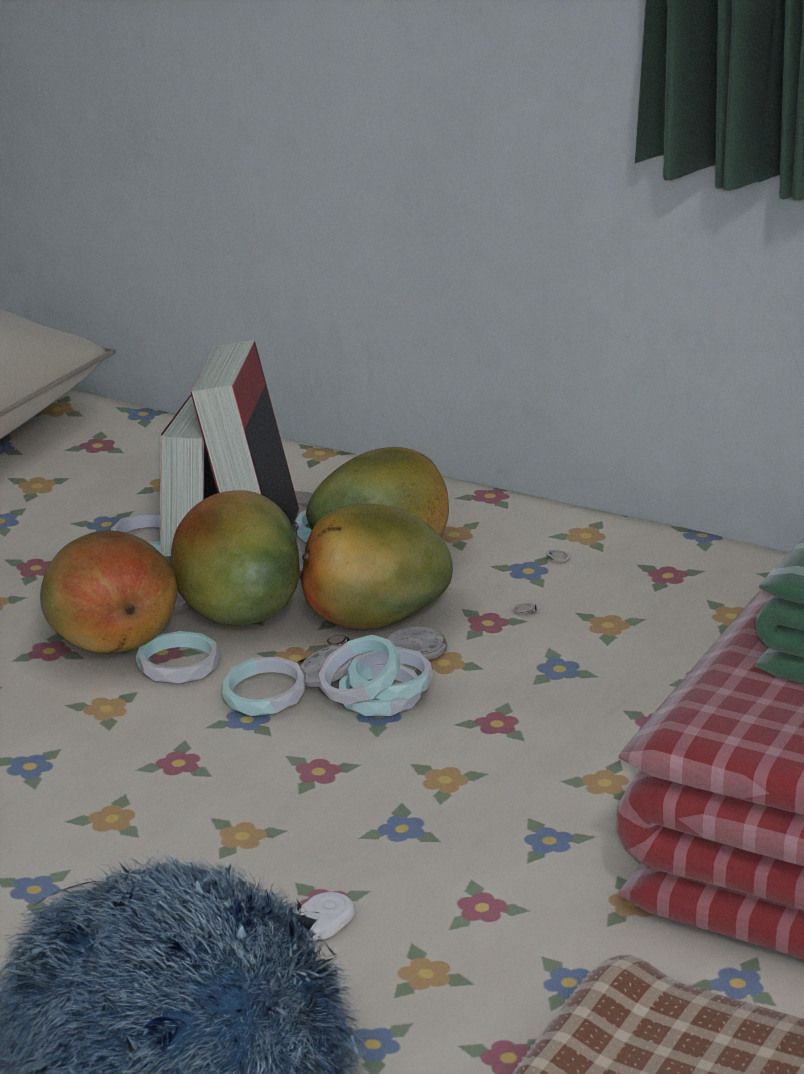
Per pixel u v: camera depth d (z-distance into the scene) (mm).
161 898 1792
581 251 2655
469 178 2688
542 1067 1788
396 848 2100
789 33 2330
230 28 2764
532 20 2570
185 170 2877
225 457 2496
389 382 2855
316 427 2937
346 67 2708
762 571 2540
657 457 2714
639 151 2501
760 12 2370
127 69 2859
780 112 2429
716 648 2062
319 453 2816
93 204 2968
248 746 2252
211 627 2454
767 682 1989
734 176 2420
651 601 2484
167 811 2160
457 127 2669
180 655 2404
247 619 2406
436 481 2533
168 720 2300
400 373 2842
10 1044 1747
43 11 2886
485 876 2058
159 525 2654
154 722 2297
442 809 2153
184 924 1769
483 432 2818
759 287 2565
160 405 3046
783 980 1926
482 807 2155
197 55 2801
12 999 1782
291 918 1806
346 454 2816
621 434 2725
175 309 2971
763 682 1990
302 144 2779
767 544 2689
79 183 2965
